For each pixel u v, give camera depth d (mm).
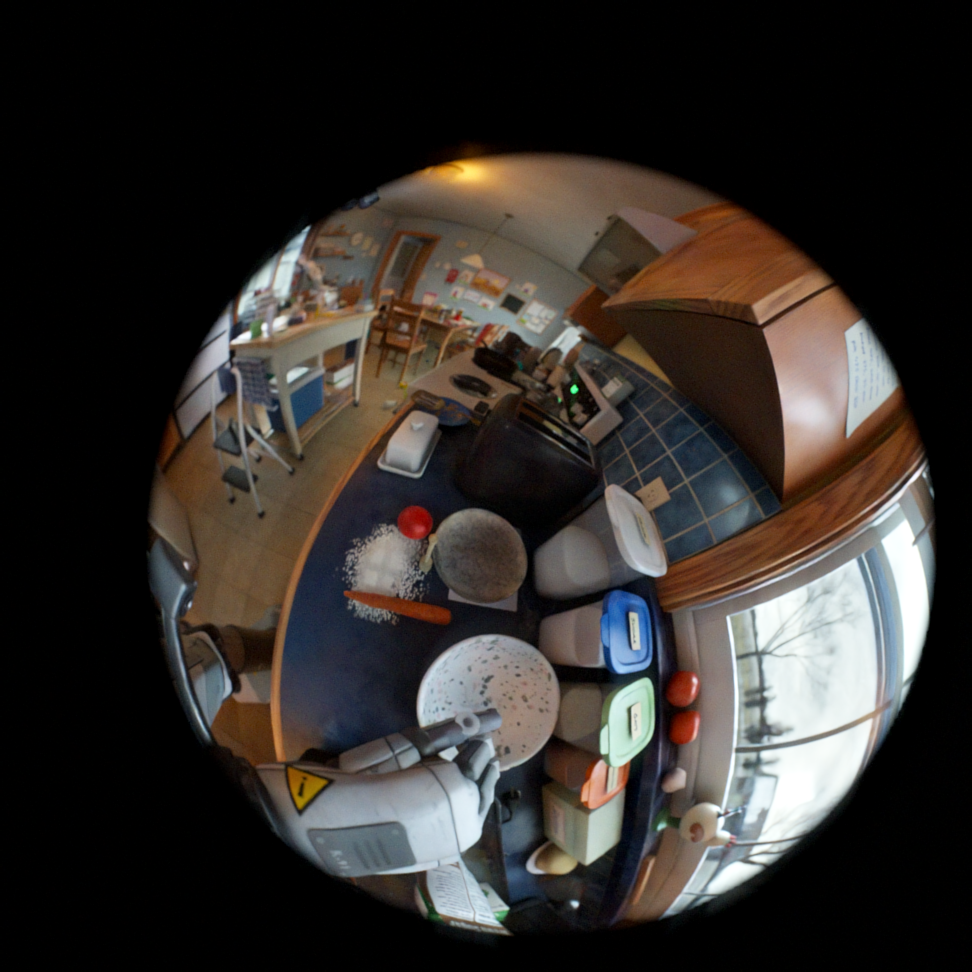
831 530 91
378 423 1196
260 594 372
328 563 195
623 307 180
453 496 378
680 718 211
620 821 120
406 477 328
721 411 226
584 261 293
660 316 130
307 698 99
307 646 132
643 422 490
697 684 226
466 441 459
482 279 1397
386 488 295
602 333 704
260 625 265
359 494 258
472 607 316
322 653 144
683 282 61
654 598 331
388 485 299
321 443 828
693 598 292
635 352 594
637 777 195
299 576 156
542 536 477
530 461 313
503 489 367
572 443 350
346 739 105
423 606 249
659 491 402
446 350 1592
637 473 478
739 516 243
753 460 218
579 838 93
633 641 245
